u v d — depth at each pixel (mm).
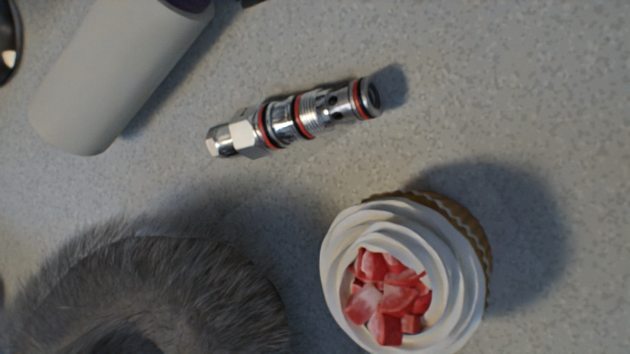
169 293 253
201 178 328
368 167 279
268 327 254
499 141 249
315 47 282
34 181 394
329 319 303
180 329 260
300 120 268
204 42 312
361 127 277
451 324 223
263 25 294
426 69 259
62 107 306
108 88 297
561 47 233
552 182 242
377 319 230
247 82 303
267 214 311
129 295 272
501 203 253
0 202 414
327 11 276
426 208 232
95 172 366
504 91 245
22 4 372
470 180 257
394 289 229
